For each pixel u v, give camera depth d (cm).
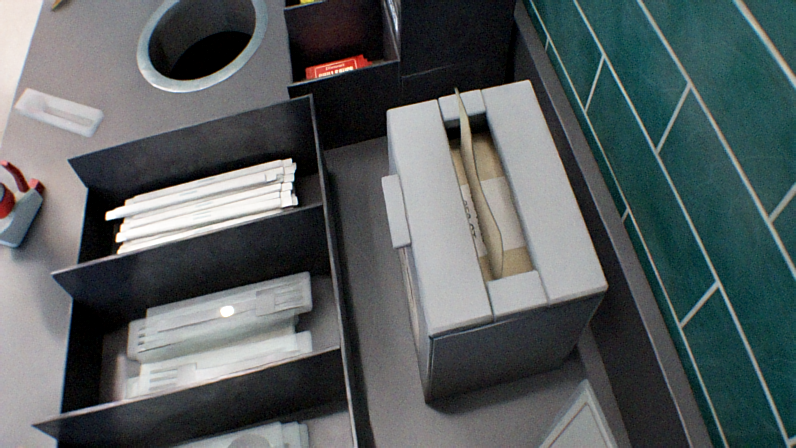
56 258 58.1
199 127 52.2
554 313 38.2
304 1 70.8
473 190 44.4
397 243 39.5
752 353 30.8
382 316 52.8
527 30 57.3
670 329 40.3
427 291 37.4
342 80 56.1
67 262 57.8
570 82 51.8
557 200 40.6
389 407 48.4
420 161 43.1
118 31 77.5
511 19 55.4
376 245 56.8
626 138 42.9
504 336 39.5
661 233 39.8
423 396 48.7
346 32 65.7
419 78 58.5
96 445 43.6
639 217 42.8
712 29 30.3
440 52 56.4
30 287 56.4
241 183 55.1
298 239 49.2
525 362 45.4
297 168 60.1
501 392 48.5
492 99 46.1
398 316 52.7
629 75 40.9
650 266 42.1
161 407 40.3
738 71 28.7
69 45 76.9
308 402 46.9
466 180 46.6
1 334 53.7
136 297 49.9
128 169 53.8
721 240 32.7
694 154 34.3
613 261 44.2
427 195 41.5
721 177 31.8
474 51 57.5
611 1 41.6
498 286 37.3
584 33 47.2
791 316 27.1
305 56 66.9
